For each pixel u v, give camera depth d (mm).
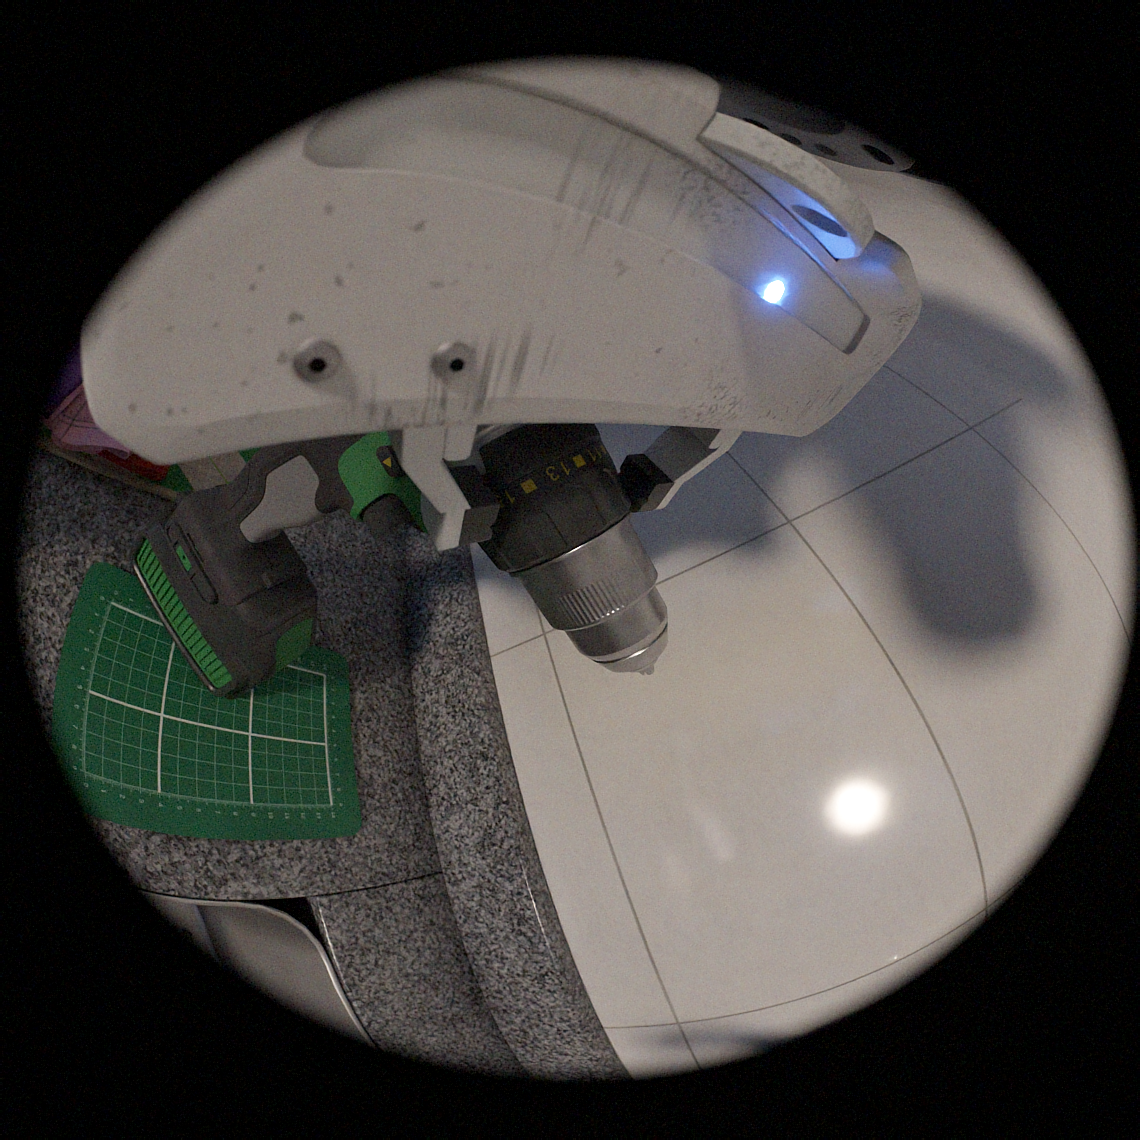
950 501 198
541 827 217
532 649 287
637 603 125
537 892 181
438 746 253
